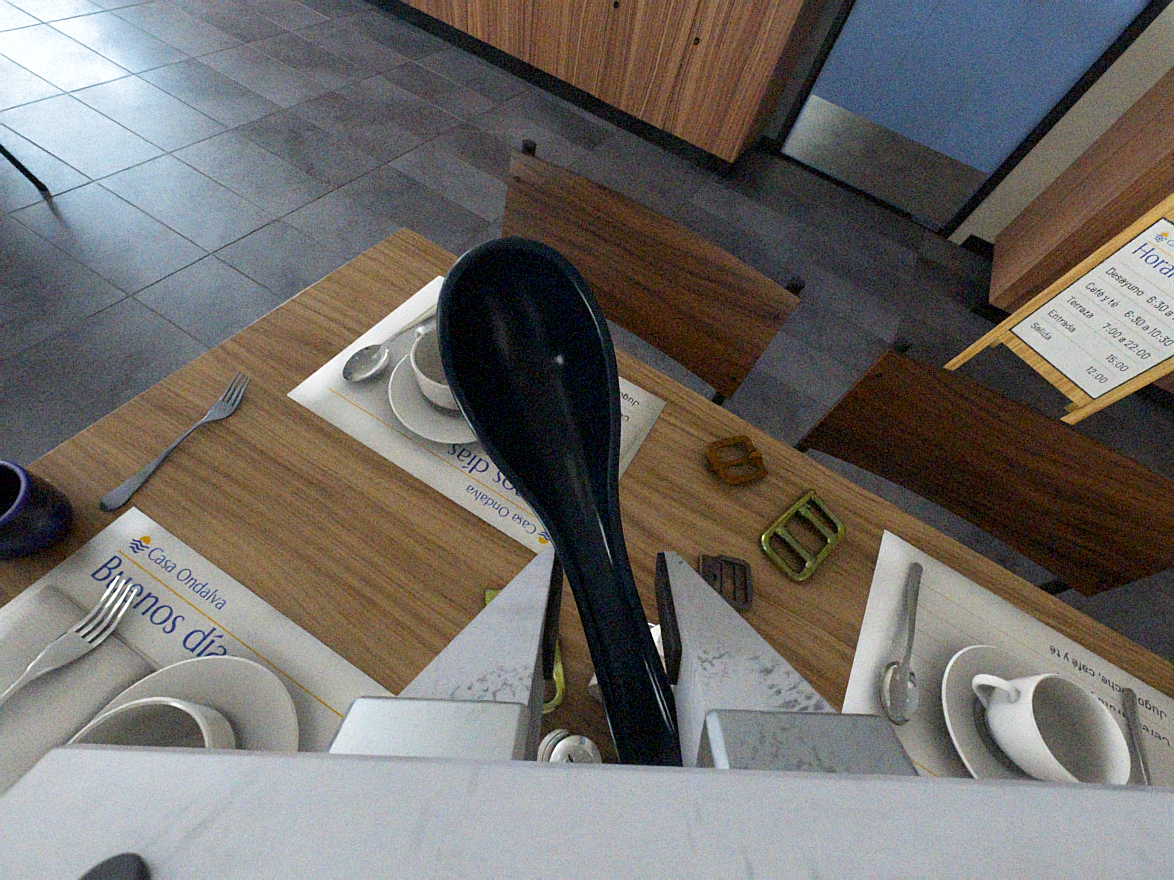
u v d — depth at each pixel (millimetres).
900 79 2177
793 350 1800
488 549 448
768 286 629
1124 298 1479
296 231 1656
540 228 743
